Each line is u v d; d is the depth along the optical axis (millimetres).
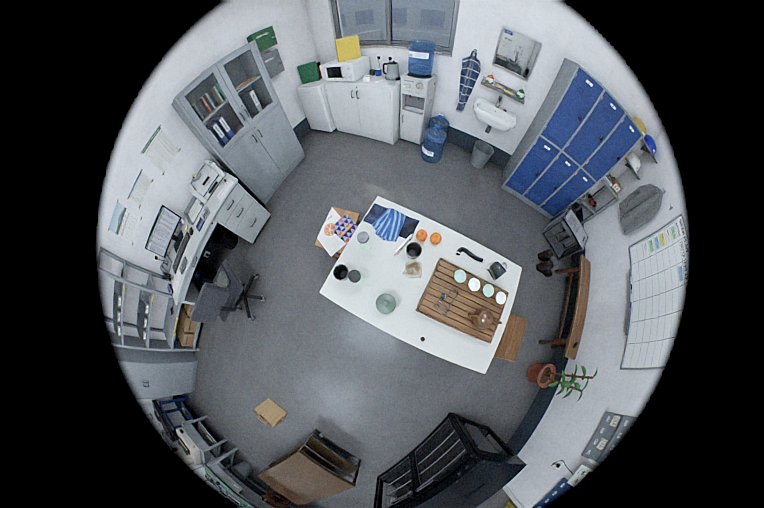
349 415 1211
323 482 571
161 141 449
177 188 887
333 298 881
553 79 723
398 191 1964
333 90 1661
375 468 947
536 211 1897
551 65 607
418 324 837
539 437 674
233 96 803
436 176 2037
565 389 837
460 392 1279
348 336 1483
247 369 1297
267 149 1561
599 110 452
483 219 1847
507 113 1350
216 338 1376
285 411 1170
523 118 1344
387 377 1357
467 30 760
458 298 830
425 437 1113
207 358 1257
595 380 556
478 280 820
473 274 863
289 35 916
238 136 1127
